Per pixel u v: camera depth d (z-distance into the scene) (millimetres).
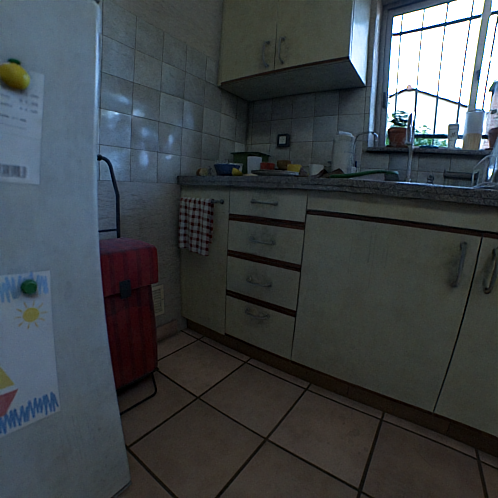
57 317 430
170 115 1276
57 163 392
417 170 1258
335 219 974
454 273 770
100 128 1007
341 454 815
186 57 1271
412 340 869
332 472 750
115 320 859
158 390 1076
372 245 910
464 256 715
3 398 371
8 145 332
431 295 818
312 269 1056
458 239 751
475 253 728
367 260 928
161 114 1232
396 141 1308
